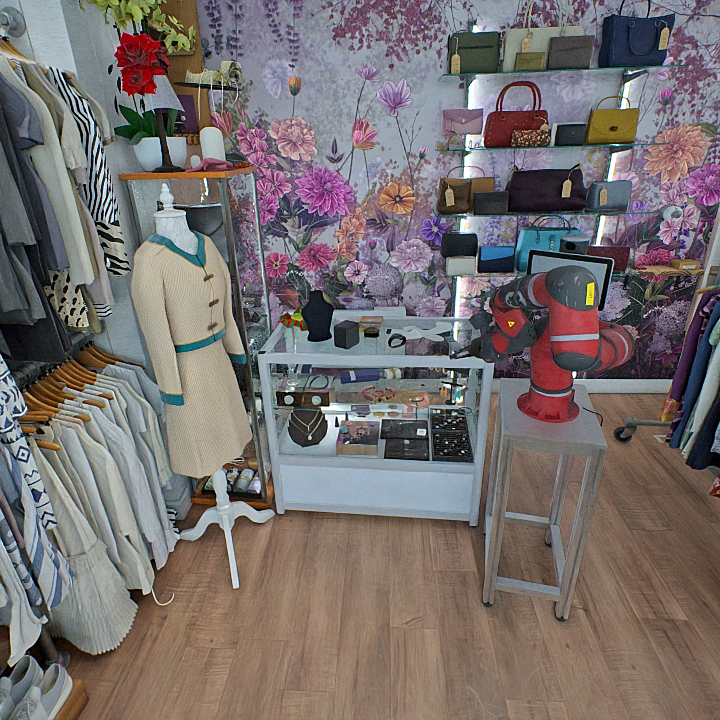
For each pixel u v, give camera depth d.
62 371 1.740
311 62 2.681
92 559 1.583
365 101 2.747
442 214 2.733
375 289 3.214
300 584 2.014
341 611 1.892
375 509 2.303
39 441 1.450
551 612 1.861
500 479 1.628
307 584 2.013
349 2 2.554
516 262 2.890
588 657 1.697
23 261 1.309
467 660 1.700
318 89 2.736
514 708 1.553
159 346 1.609
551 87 2.664
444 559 2.111
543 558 2.101
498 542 1.743
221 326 1.786
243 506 2.208
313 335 2.119
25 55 1.573
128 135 1.810
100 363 1.901
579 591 1.943
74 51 1.573
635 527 2.250
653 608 1.864
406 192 2.942
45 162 1.353
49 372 1.702
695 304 3.048
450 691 1.606
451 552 2.146
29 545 1.277
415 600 1.928
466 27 2.570
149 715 1.565
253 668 1.696
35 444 1.421
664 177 2.821
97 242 1.571
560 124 2.651
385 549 2.173
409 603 1.916
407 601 1.924
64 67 1.581
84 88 1.625
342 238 3.084
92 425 1.641
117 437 1.695
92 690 1.643
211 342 1.735
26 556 1.373
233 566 2.034
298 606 1.918
